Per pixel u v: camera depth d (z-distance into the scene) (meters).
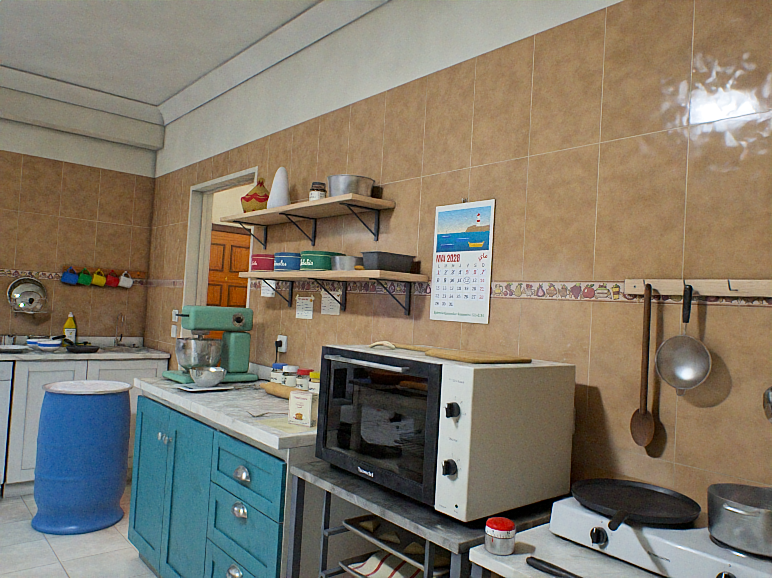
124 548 2.983
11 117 3.961
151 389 2.680
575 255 1.742
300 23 2.921
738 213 1.412
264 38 3.146
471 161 2.084
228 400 2.398
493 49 2.039
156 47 3.370
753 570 1.035
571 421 1.608
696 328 1.469
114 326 4.475
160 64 3.616
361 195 2.274
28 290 4.026
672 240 1.528
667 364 1.490
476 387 1.354
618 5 1.688
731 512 1.106
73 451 3.116
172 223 4.295
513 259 1.915
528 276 1.866
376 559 1.735
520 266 1.892
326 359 1.791
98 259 4.395
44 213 4.163
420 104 2.310
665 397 1.516
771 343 1.343
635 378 1.580
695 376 1.463
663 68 1.575
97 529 3.180
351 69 2.685
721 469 1.405
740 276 1.400
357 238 2.568
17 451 3.579
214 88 3.788
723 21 1.467
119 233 4.488
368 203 2.324
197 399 2.379
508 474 1.435
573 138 1.773
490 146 2.021
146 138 4.460
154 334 4.434
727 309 1.417
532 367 1.491
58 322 4.231
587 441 1.675
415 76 2.343
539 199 1.853
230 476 2.096
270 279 2.873
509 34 1.989
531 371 1.488
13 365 3.612
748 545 1.083
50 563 2.774
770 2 1.389
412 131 2.336
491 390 1.389
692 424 1.462
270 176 3.206
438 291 2.160
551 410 1.547
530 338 1.845
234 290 6.593
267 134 3.263
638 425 1.530
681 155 1.524
